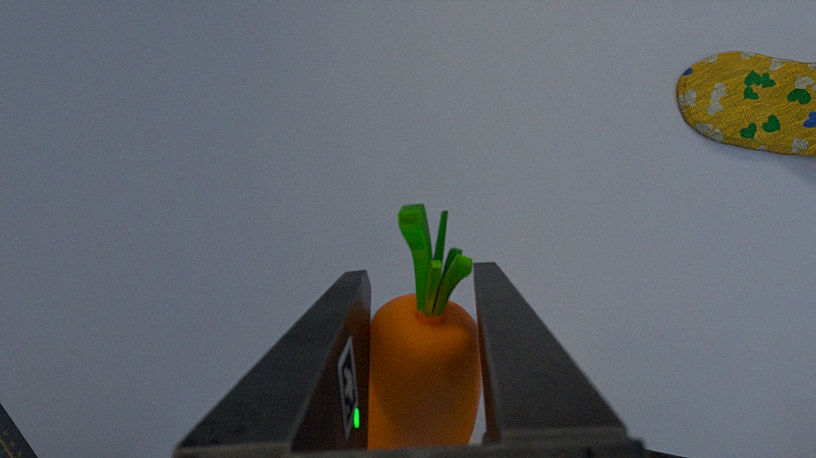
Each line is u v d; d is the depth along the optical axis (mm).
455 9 539
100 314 520
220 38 543
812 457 489
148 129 536
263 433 102
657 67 528
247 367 511
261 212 525
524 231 516
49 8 551
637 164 519
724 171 516
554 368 116
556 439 95
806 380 496
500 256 514
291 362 128
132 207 529
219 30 544
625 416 497
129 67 543
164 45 544
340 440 135
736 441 492
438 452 91
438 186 523
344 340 148
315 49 539
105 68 544
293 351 134
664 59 528
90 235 528
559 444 90
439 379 179
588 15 535
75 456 508
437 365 178
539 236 515
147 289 521
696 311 504
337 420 134
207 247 523
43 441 510
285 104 535
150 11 548
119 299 521
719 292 505
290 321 514
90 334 518
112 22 548
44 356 518
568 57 531
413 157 526
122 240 526
